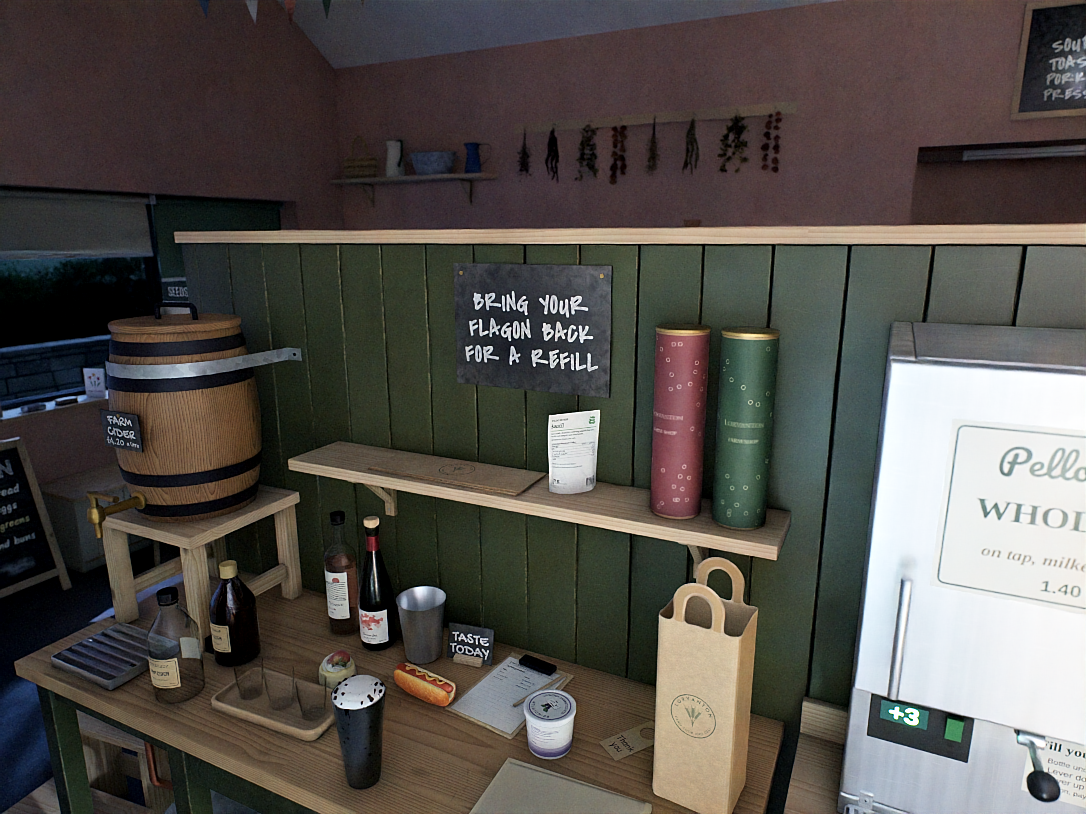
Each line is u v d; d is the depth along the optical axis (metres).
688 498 1.256
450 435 1.611
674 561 1.430
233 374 1.633
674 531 1.228
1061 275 1.052
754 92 4.495
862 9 4.148
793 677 1.370
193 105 4.746
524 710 1.303
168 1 4.517
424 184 5.706
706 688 1.119
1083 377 0.710
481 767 1.277
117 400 1.566
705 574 1.197
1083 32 3.726
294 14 5.371
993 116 3.980
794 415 1.265
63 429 4.199
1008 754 1.037
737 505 1.206
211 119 4.878
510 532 1.594
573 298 1.396
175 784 1.452
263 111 5.261
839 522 1.270
